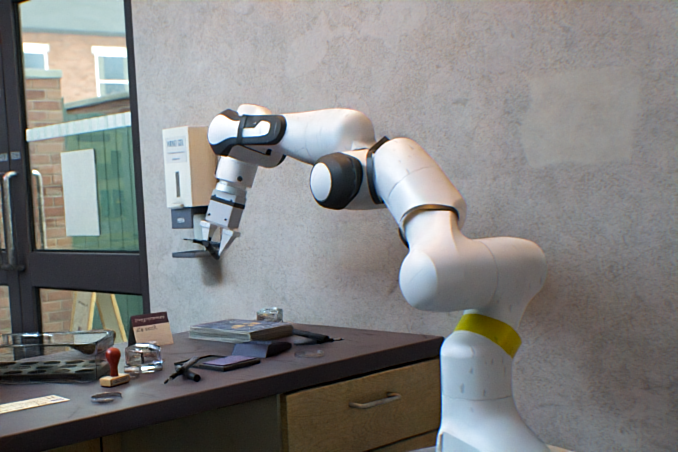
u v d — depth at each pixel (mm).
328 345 2193
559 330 2021
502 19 2041
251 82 2640
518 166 2051
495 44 2060
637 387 1906
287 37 2519
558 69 1958
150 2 2936
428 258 1521
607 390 1955
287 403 1914
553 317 2028
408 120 2255
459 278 1514
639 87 1837
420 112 2227
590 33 1898
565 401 2029
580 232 1961
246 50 2641
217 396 1809
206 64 2773
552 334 2034
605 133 1898
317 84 2458
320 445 1978
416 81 2225
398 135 2282
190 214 2749
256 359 2022
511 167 2064
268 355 2092
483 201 2126
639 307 1885
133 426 1694
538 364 2067
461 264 1519
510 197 2074
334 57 2405
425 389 2177
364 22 2321
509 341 1559
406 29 2230
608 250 1920
